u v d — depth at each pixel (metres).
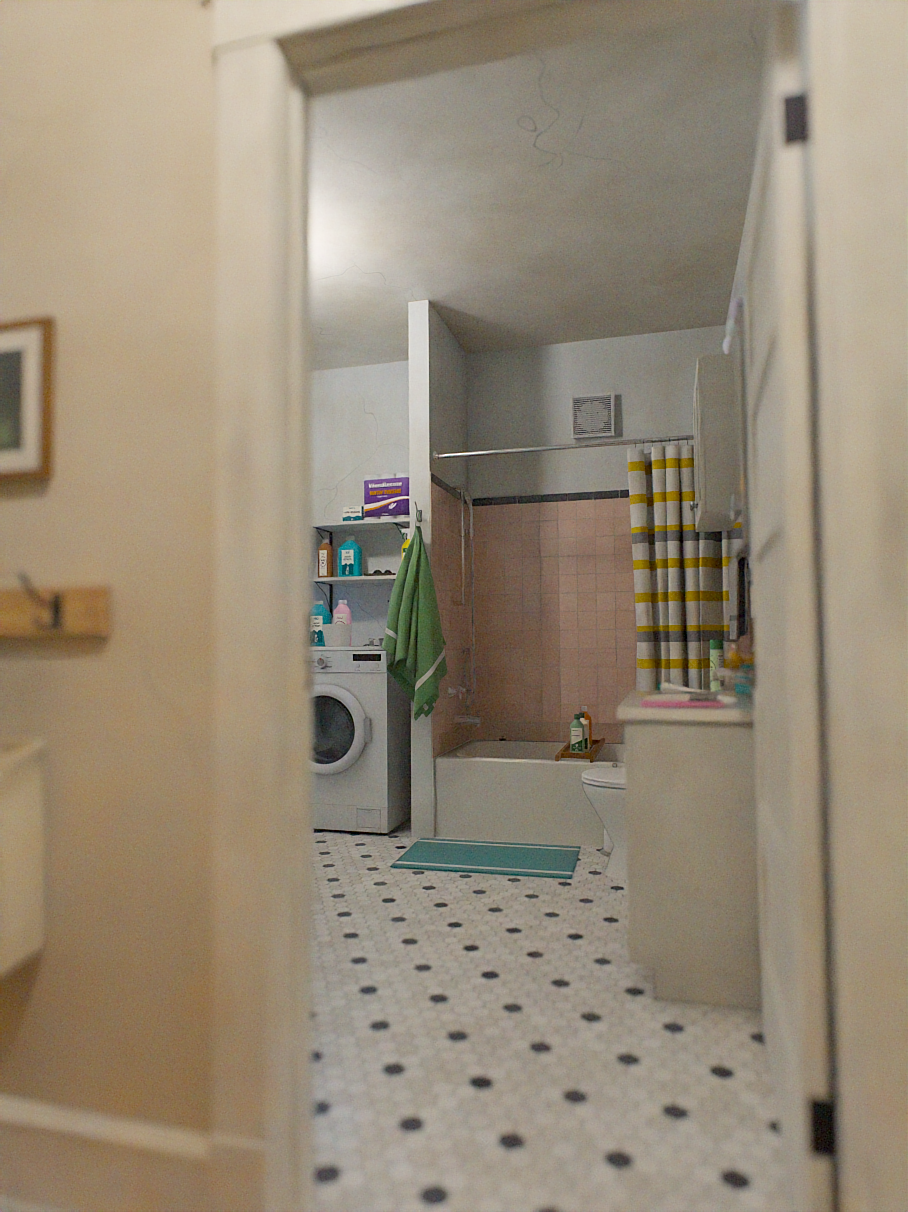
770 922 1.792
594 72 2.422
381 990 2.206
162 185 1.372
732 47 2.324
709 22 2.229
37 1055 1.371
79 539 1.390
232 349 1.299
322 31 1.291
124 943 1.332
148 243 1.375
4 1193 1.359
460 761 3.916
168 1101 1.296
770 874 1.765
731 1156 1.487
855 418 1.035
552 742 4.497
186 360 1.344
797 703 1.183
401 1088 1.723
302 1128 1.301
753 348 1.917
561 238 3.422
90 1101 1.338
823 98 1.120
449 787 3.926
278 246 1.303
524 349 4.692
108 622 1.357
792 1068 1.335
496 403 4.726
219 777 1.274
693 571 3.628
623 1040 1.920
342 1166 1.467
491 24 1.267
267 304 1.284
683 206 3.176
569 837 3.753
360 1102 1.670
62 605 1.372
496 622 4.664
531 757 4.506
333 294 3.955
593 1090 1.708
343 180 2.978
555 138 2.739
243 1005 1.246
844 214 1.048
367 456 4.944
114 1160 1.301
